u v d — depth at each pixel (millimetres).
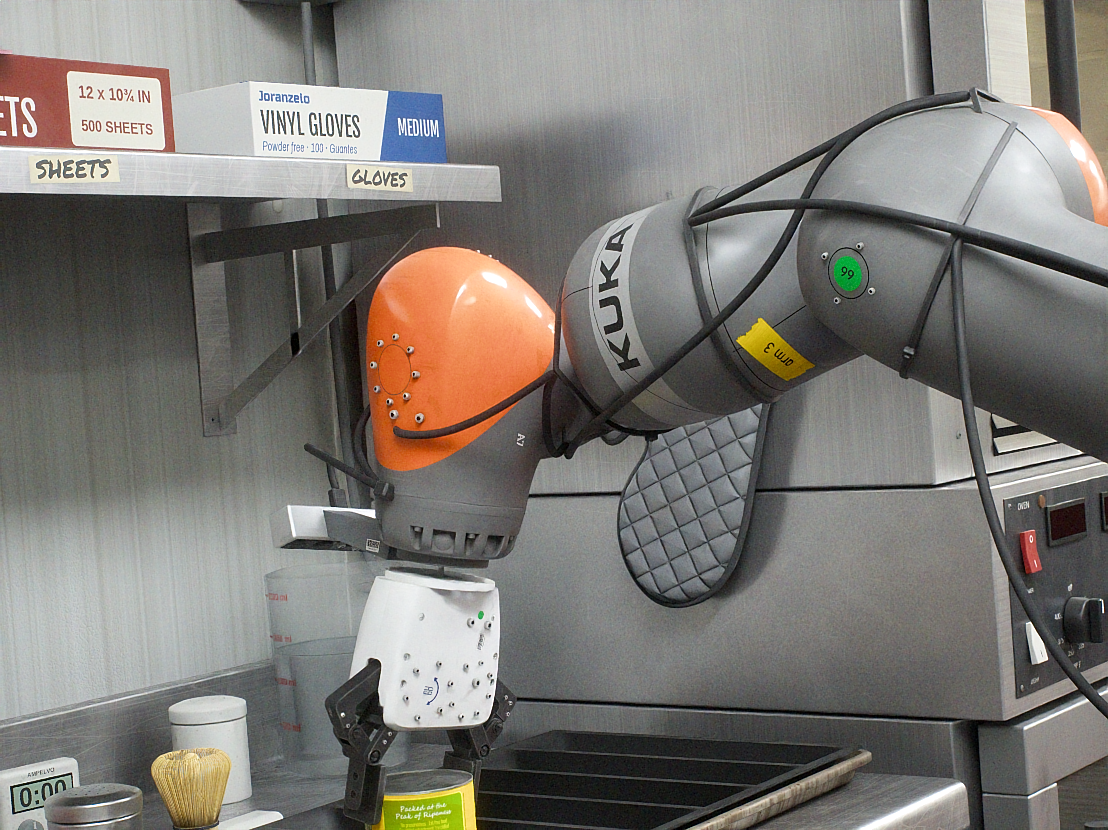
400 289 1411
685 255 1243
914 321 1082
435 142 1932
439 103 1939
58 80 1625
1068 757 1912
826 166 1166
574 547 2078
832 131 1880
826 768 1796
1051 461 2063
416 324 1394
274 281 2189
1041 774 1865
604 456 2050
